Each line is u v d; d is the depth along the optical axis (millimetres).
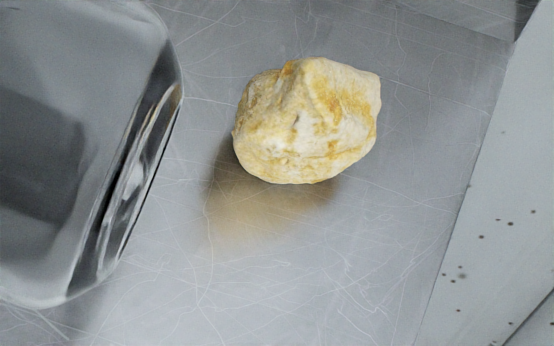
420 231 445
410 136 462
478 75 474
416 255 440
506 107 606
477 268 750
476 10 472
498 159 646
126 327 427
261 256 440
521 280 742
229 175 454
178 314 429
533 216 678
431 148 460
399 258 440
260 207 448
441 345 859
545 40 555
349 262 439
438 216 447
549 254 705
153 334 426
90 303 431
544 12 540
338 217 447
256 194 451
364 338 426
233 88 471
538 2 457
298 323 428
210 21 484
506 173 654
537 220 680
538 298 752
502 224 697
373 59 477
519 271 734
